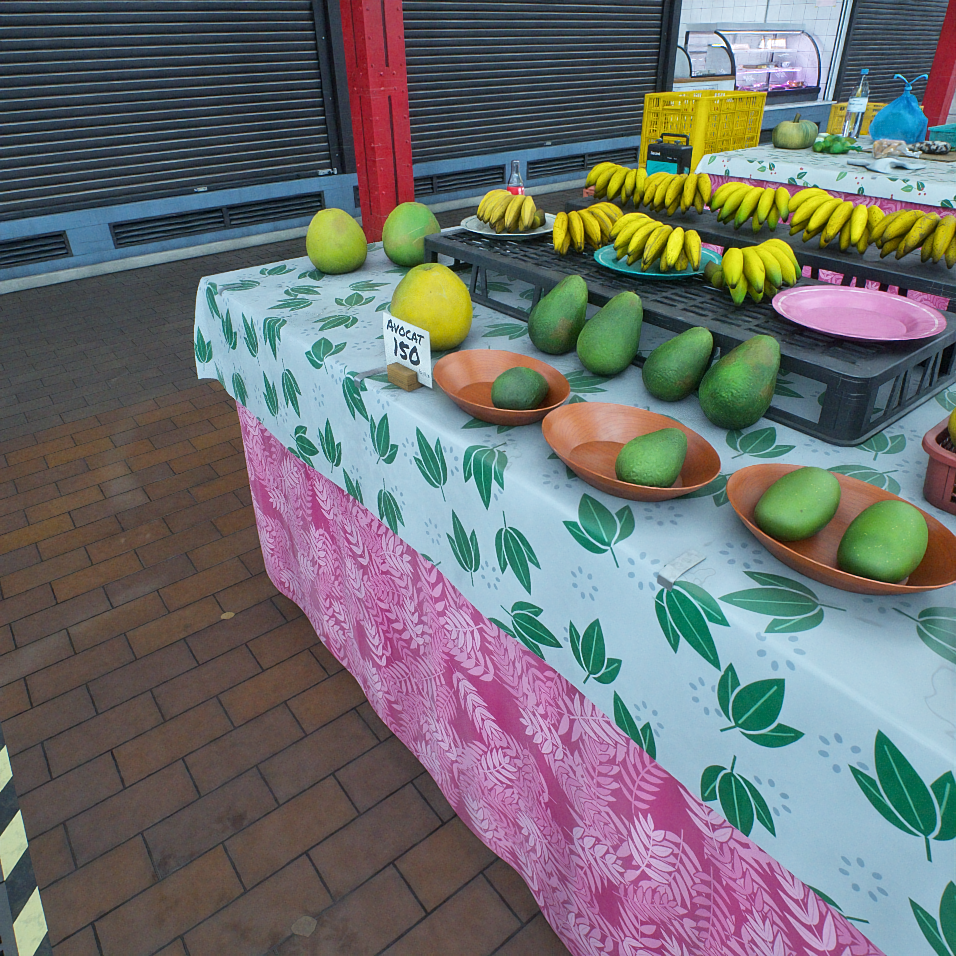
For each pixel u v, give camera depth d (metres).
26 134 4.367
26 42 4.172
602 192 1.588
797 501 0.683
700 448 0.817
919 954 0.564
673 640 0.690
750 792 0.667
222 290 1.503
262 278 1.573
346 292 1.469
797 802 0.624
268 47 5.035
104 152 4.673
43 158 4.473
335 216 1.524
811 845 0.627
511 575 0.893
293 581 1.821
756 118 3.911
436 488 0.989
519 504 0.833
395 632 1.334
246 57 4.971
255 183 5.379
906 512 0.646
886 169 2.603
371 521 1.258
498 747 1.142
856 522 0.661
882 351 0.902
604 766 0.891
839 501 0.699
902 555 0.619
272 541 1.815
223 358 1.607
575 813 0.988
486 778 1.205
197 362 1.717
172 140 4.910
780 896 0.704
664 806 0.820
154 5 4.499
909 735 0.520
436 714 1.289
